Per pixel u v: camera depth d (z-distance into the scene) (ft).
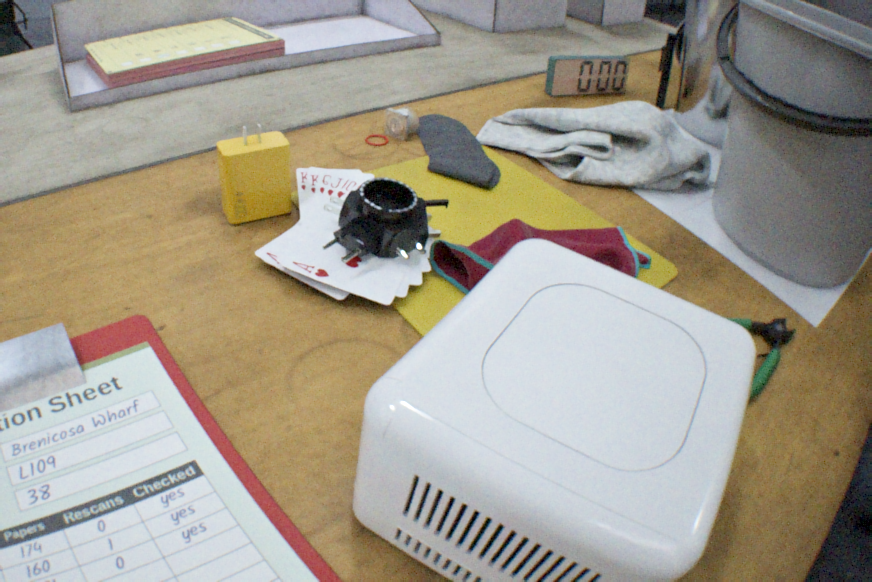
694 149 1.809
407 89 2.692
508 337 0.776
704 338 0.730
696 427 0.584
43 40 13.966
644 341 0.741
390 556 0.781
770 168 1.292
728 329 0.739
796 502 0.677
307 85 2.740
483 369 0.726
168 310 1.348
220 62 2.926
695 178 1.790
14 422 0.977
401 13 3.652
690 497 0.490
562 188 1.858
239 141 1.645
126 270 1.484
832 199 1.112
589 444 0.594
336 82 2.776
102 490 0.864
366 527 0.837
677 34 3.110
